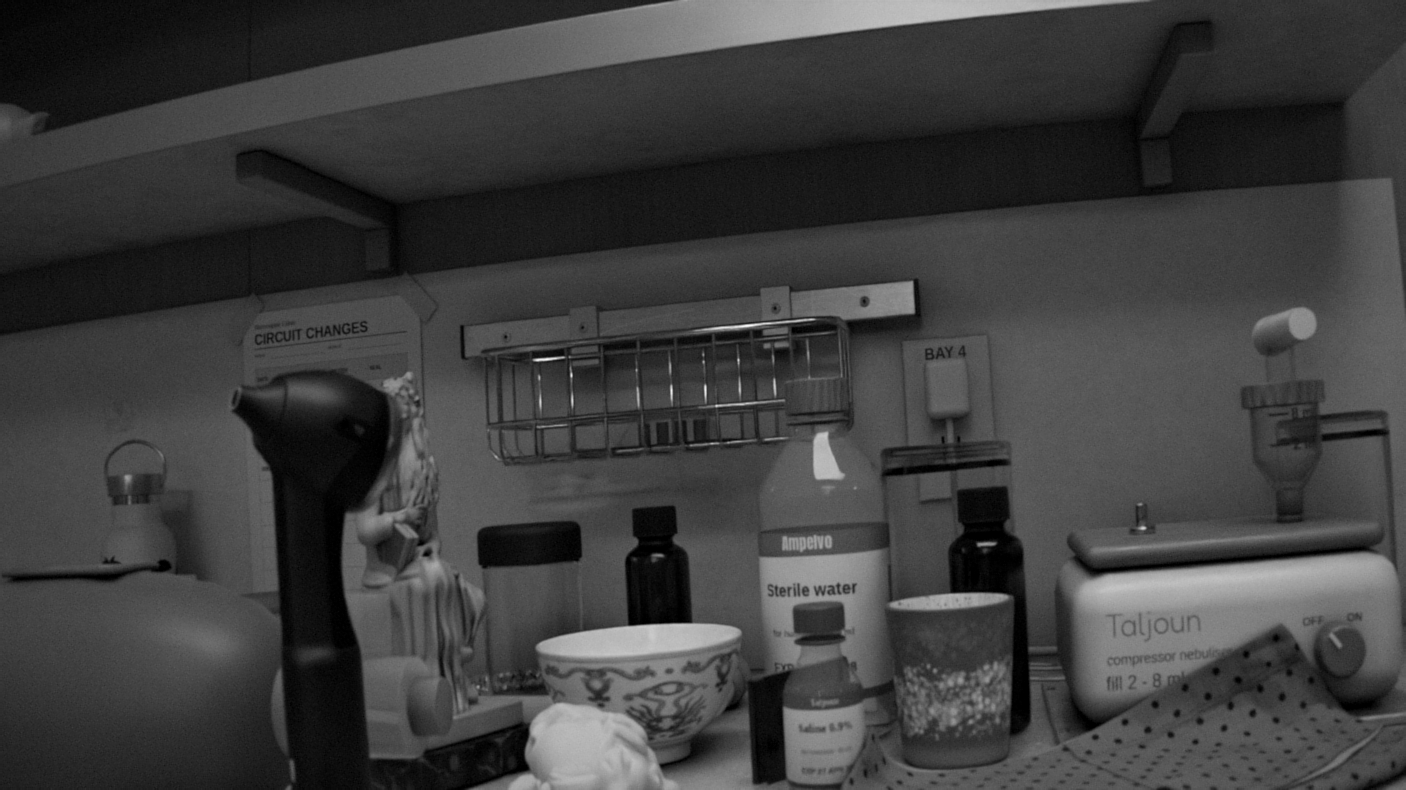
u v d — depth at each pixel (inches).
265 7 42.89
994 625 23.54
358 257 41.65
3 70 45.80
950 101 33.75
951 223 37.13
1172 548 24.15
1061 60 30.45
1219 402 35.24
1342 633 22.32
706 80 30.68
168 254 43.44
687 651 24.84
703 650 25.08
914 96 33.11
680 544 38.63
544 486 39.66
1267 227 35.05
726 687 26.07
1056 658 35.32
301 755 17.48
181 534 42.66
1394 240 34.16
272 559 41.72
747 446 38.27
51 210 36.46
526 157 36.64
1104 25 27.88
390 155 35.01
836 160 38.19
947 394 34.99
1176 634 23.69
